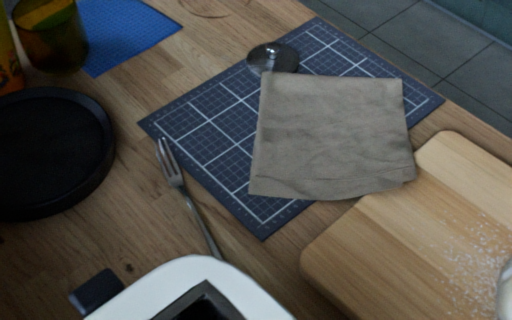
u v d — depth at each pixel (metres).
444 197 0.648
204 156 0.706
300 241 0.638
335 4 2.389
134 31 0.851
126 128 0.739
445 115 0.751
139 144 0.723
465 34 2.274
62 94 0.749
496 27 2.219
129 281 0.609
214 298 0.386
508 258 0.602
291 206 0.662
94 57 0.817
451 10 2.332
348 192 0.664
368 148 0.707
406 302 0.572
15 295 0.600
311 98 0.759
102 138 0.709
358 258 0.602
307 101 0.756
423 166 0.675
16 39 0.843
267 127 0.724
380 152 0.700
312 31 0.847
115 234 0.644
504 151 0.714
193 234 0.644
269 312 0.381
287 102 0.754
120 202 0.670
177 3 0.893
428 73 2.141
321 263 0.599
